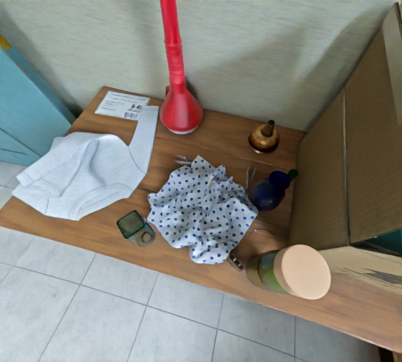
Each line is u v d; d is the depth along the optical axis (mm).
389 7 336
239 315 1013
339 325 368
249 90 529
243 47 438
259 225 448
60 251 1124
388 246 284
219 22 409
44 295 1027
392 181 192
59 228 429
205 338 965
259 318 1010
